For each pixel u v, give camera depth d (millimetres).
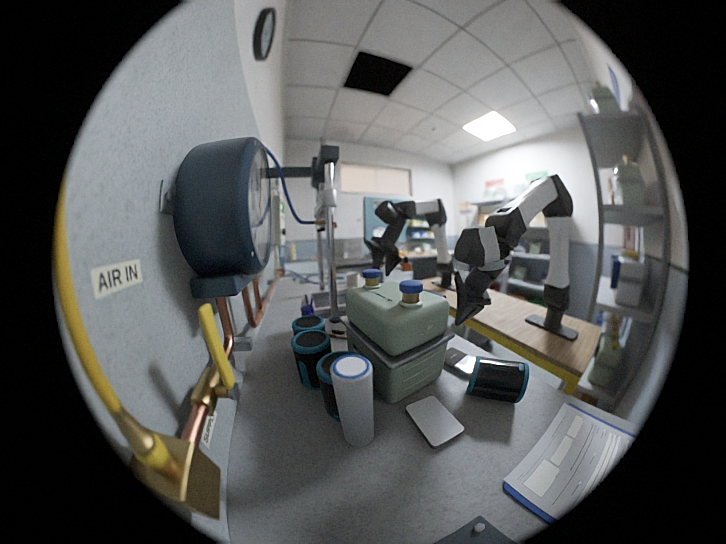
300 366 309
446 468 136
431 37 687
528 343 355
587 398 337
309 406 271
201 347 185
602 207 332
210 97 159
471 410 235
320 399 292
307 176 722
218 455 100
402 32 676
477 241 309
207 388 119
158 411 55
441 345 318
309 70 1066
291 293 981
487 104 1409
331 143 2637
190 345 158
